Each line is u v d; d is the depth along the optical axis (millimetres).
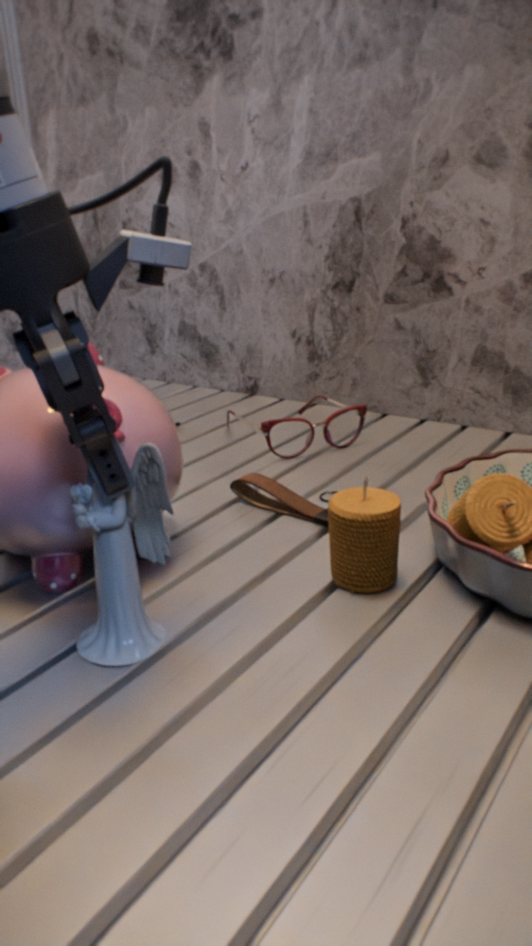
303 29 867
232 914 304
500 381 866
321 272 956
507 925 295
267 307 1022
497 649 470
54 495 510
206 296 1078
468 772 373
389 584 544
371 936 293
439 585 548
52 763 389
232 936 295
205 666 464
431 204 847
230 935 295
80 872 325
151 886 317
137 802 362
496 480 509
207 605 533
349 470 795
